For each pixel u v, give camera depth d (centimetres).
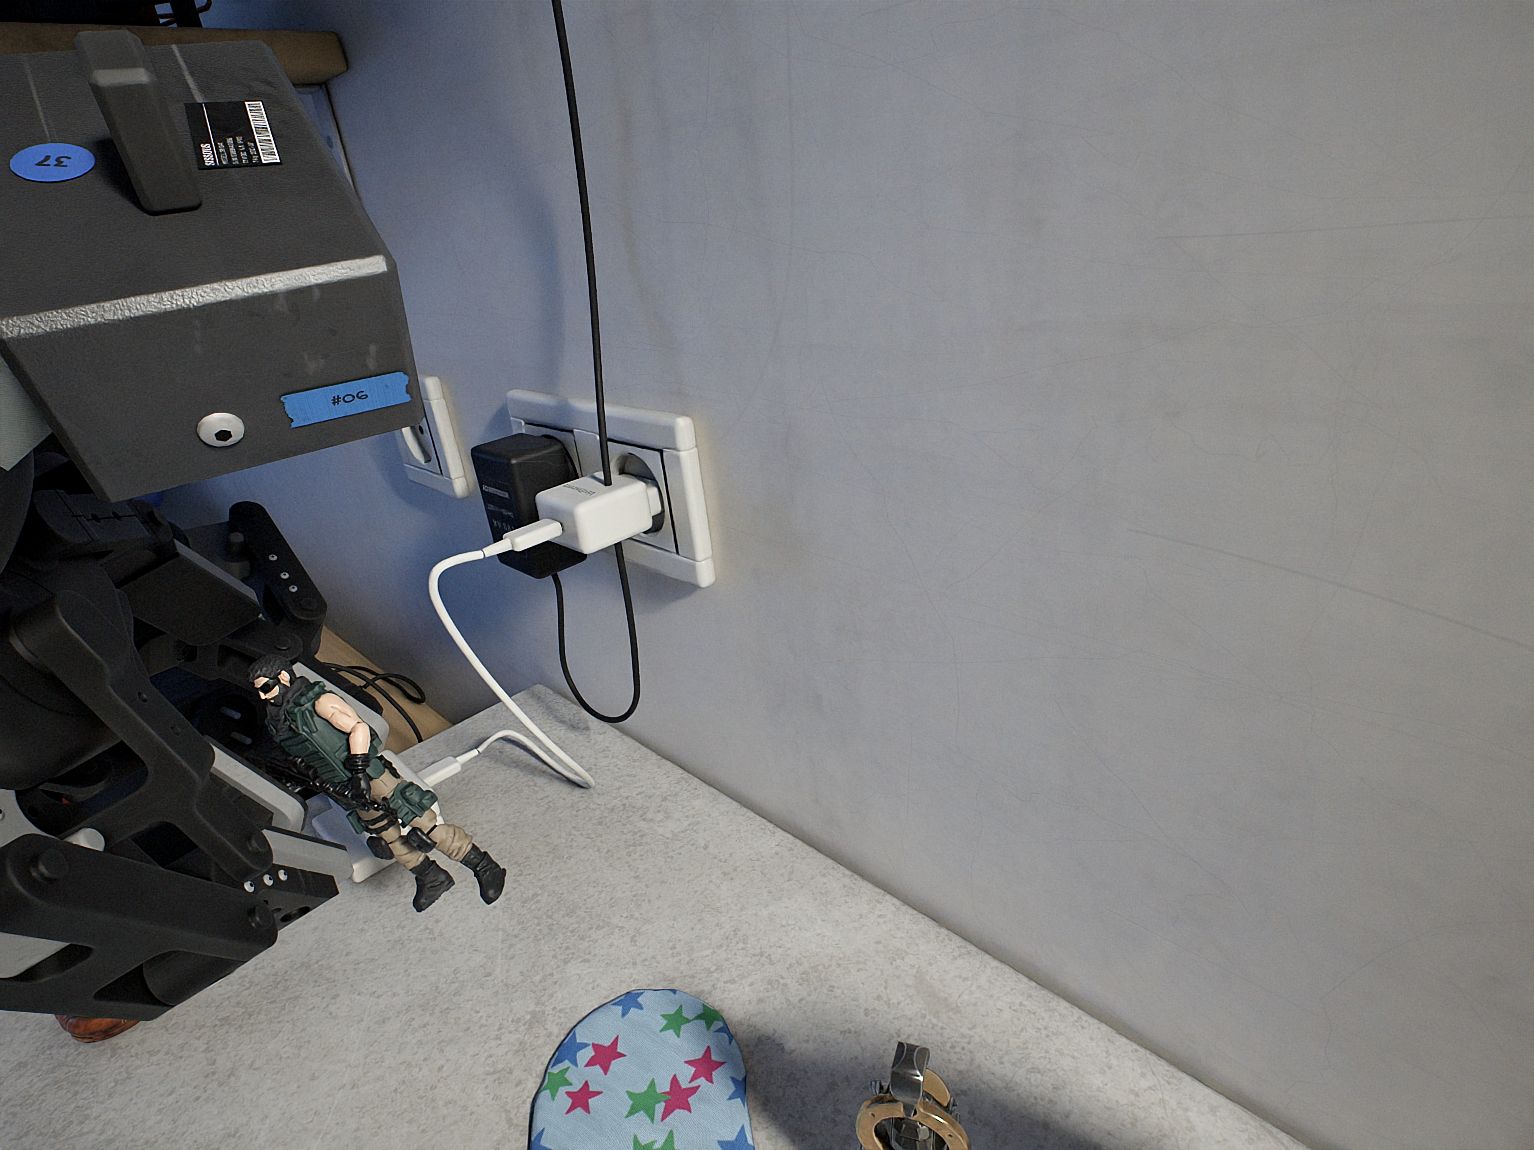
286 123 13.0
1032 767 30.4
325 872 21.1
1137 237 21.4
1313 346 19.6
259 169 12.2
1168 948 29.0
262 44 14.2
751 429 34.5
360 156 50.6
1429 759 21.0
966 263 25.0
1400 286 18.1
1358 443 19.6
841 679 36.3
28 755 13.9
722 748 45.6
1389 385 18.8
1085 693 27.6
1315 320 19.4
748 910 38.5
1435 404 18.4
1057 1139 28.2
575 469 44.1
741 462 35.8
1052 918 32.5
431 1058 33.4
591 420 41.0
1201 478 22.5
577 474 44.2
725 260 32.1
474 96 39.9
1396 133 17.2
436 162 44.6
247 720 55.5
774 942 36.8
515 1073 32.5
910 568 31.1
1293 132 18.4
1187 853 27.0
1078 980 32.7
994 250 24.3
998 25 21.9
